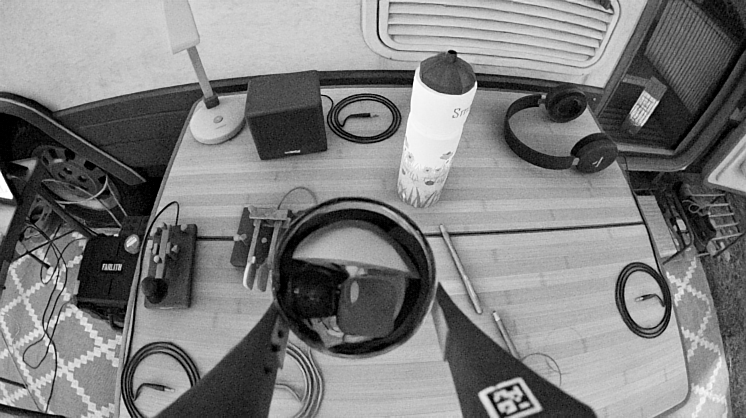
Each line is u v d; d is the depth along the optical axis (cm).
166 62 56.4
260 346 10.6
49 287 100.9
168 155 77.0
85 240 114.8
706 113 72.1
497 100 59.0
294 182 47.8
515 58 59.2
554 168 48.7
